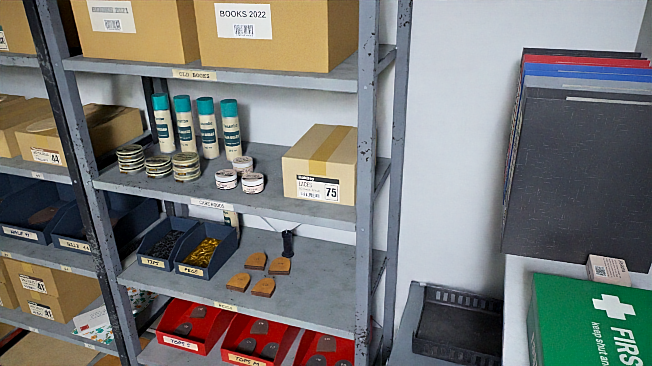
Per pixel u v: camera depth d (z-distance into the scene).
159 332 1.816
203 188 1.407
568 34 1.281
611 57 1.046
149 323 1.967
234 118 1.513
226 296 1.529
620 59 1.023
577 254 0.874
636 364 0.560
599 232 0.846
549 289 0.683
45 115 1.735
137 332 1.902
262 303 1.497
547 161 0.819
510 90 1.388
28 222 1.947
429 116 1.498
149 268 1.669
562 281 0.698
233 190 1.392
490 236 1.599
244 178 1.368
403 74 1.418
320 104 1.603
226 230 1.748
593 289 0.681
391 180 1.575
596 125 0.773
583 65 0.978
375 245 1.766
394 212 1.622
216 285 1.580
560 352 0.579
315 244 1.784
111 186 1.453
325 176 1.284
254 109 1.695
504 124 1.433
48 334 1.922
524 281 0.841
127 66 1.249
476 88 1.416
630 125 0.759
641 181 0.790
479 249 1.633
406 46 1.381
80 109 1.397
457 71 1.414
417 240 1.698
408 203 1.649
